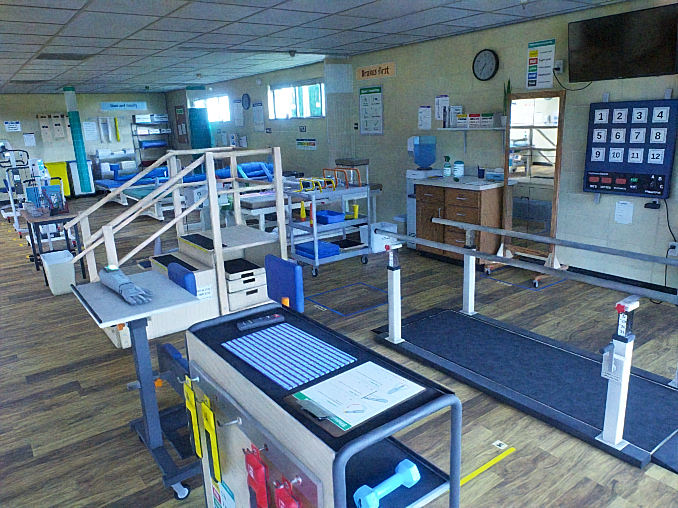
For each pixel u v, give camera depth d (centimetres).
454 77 582.0
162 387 329.2
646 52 406.2
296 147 879.6
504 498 222.4
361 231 638.0
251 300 458.7
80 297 220.0
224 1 364.3
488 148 562.6
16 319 459.5
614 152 447.5
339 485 110.5
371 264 581.1
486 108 555.1
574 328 389.9
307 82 824.8
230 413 152.8
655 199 433.6
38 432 286.1
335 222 548.1
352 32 524.2
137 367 232.7
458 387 313.6
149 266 482.7
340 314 437.8
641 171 433.3
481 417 281.9
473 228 382.0
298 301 261.0
